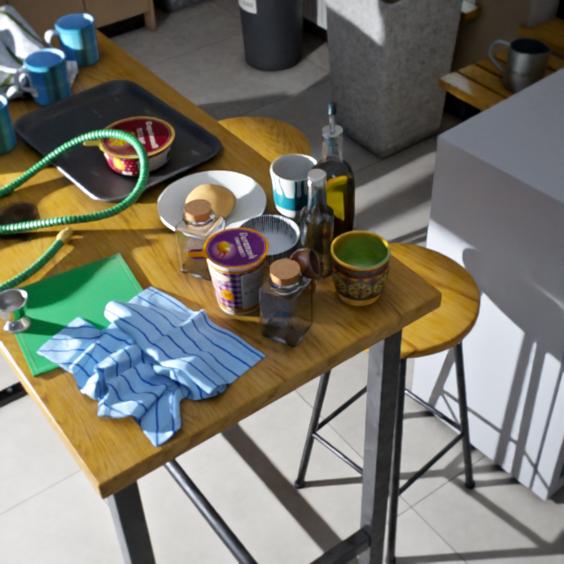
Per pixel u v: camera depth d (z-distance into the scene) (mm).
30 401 2504
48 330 1349
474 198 1894
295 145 2242
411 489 2245
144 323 1318
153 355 1276
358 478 2275
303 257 1317
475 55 3325
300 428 2402
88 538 2169
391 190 3198
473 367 2168
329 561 1813
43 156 1712
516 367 2040
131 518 1302
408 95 3219
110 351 1304
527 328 1950
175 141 1731
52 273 1453
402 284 1406
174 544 2149
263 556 2117
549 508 2190
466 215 1938
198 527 2182
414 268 1878
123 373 1254
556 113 1947
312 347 1309
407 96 3219
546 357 1944
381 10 2942
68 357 1299
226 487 2267
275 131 2295
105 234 1525
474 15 3204
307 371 1280
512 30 3124
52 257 1471
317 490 2251
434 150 3381
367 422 1638
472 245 1967
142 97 1847
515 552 2103
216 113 3633
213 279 1335
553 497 2214
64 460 2347
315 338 1323
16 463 2344
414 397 2190
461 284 1834
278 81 3813
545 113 1948
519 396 2079
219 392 1246
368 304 1371
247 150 1705
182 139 1735
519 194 1786
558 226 1743
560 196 1722
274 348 1310
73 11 3908
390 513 2000
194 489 1960
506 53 3001
